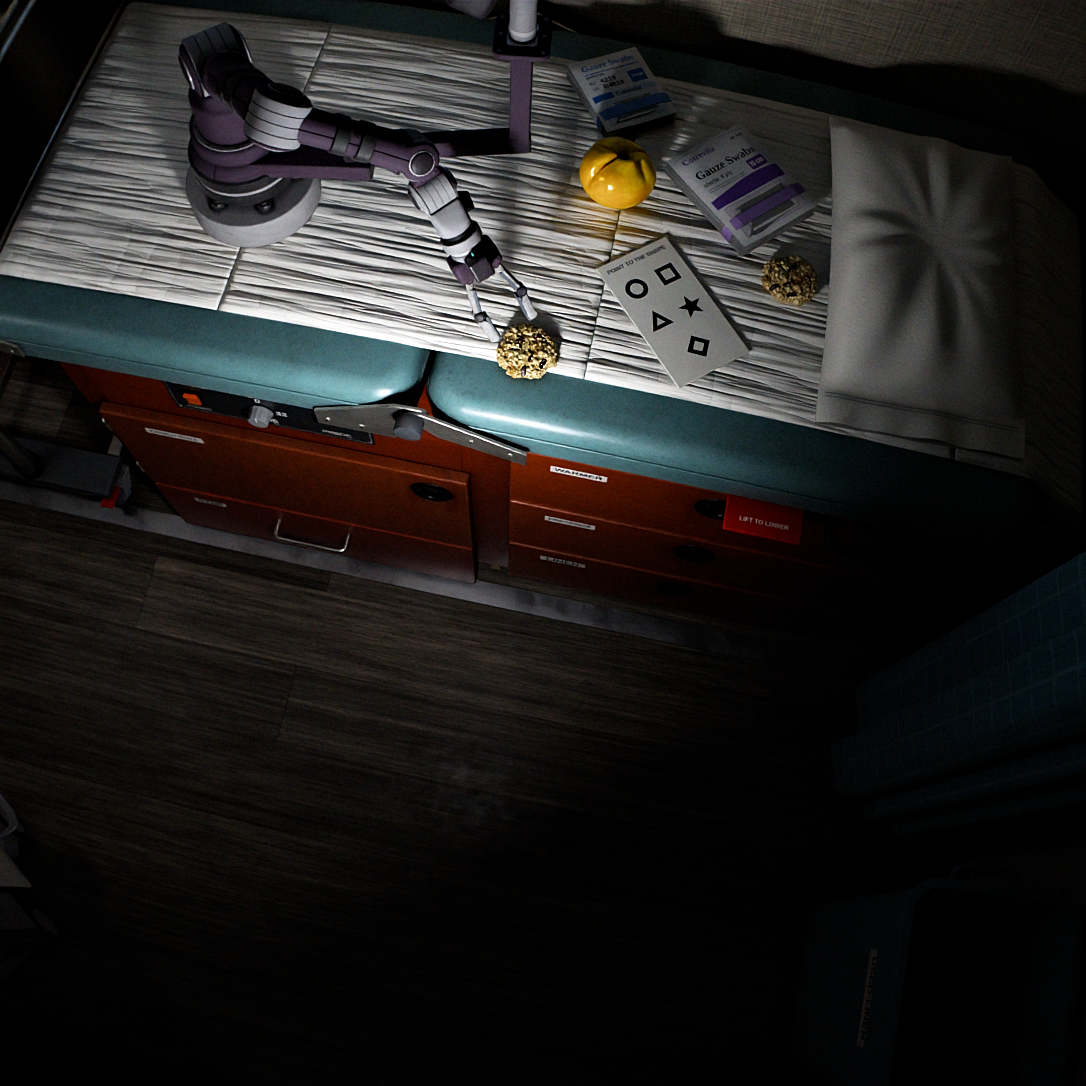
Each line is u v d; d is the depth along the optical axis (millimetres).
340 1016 1763
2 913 1613
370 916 1820
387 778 1898
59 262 1295
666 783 1914
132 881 1817
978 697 1220
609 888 1852
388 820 1874
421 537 1809
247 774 1888
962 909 1604
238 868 1835
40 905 1793
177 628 1967
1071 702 999
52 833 1836
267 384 1279
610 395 1264
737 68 1438
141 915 1799
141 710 1915
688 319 1294
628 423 1254
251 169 1205
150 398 1503
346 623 1984
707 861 1873
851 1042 1429
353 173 1212
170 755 1892
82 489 1919
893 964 1338
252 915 1810
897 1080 1649
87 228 1312
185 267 1297
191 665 1946
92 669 1935
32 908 1749
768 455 1249
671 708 1958
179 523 2030
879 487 1243
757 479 1257
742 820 1898
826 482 1246
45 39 1729
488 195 1345
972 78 1436
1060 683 1025
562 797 1900
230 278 1293
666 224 1341
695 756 1932
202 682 1937
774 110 1411
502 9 1517
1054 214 1435
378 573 2015
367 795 1887
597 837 1880
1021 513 1244
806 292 1304
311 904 1822
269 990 1771
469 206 1190
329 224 1323
